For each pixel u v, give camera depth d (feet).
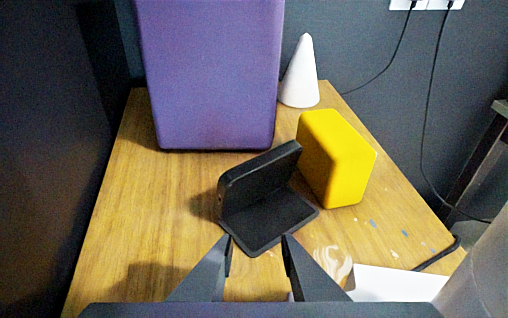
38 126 0.969
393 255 1.137
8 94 0.831
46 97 1.033
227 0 1.115
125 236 1.172
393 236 1.204
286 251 0.562
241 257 1.114
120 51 2.055
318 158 1.250
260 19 1.156
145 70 1.283
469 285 0.383
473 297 0.370
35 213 0.916
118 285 1.021
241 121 1.429
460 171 3.504
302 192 1.378
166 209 1.281
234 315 0.277
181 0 1.113
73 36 1.295
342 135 1.231
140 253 1.116
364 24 2.309
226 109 1.390
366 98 2.716
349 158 1.136
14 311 0.789
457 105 2.911
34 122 0.948
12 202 0.814
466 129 3.118
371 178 1.462
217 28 1.174
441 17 2.362
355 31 2.332
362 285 0.718
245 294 1.008
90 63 1.473
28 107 0.922
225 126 1.445
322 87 2.200
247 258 1.110
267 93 1.343
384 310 0.281
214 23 1.163
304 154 1.379
